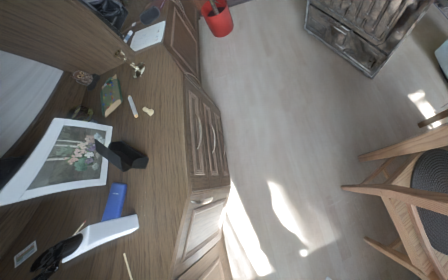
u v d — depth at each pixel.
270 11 1.478
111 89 0.548
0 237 0.356
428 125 1.021
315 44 1.307
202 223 0.524
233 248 0.759
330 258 0.740
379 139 0.990
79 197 0.400
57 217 0.380
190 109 0.590
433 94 1.122
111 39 0.517
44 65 0.471
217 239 0.667
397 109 1.073
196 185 0.488
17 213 0.372
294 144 0.983
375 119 1.045
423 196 0.308
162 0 0.768
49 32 0.414
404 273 0.686
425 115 1.052
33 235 0.366
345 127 1.025
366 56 1.064
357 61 1.144
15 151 0.387
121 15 0.730
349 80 1.168
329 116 1.056
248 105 1.089
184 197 0.421
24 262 0.347
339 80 1.168
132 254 0.349
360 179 0.897
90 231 0.269
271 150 0.969
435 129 0.396
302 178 0.904
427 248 0.331
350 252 0.748
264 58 1.249
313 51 1.277
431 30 1.422
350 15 0.933
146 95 0.555
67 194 0.403
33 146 0.408
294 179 0.902
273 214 0.830
